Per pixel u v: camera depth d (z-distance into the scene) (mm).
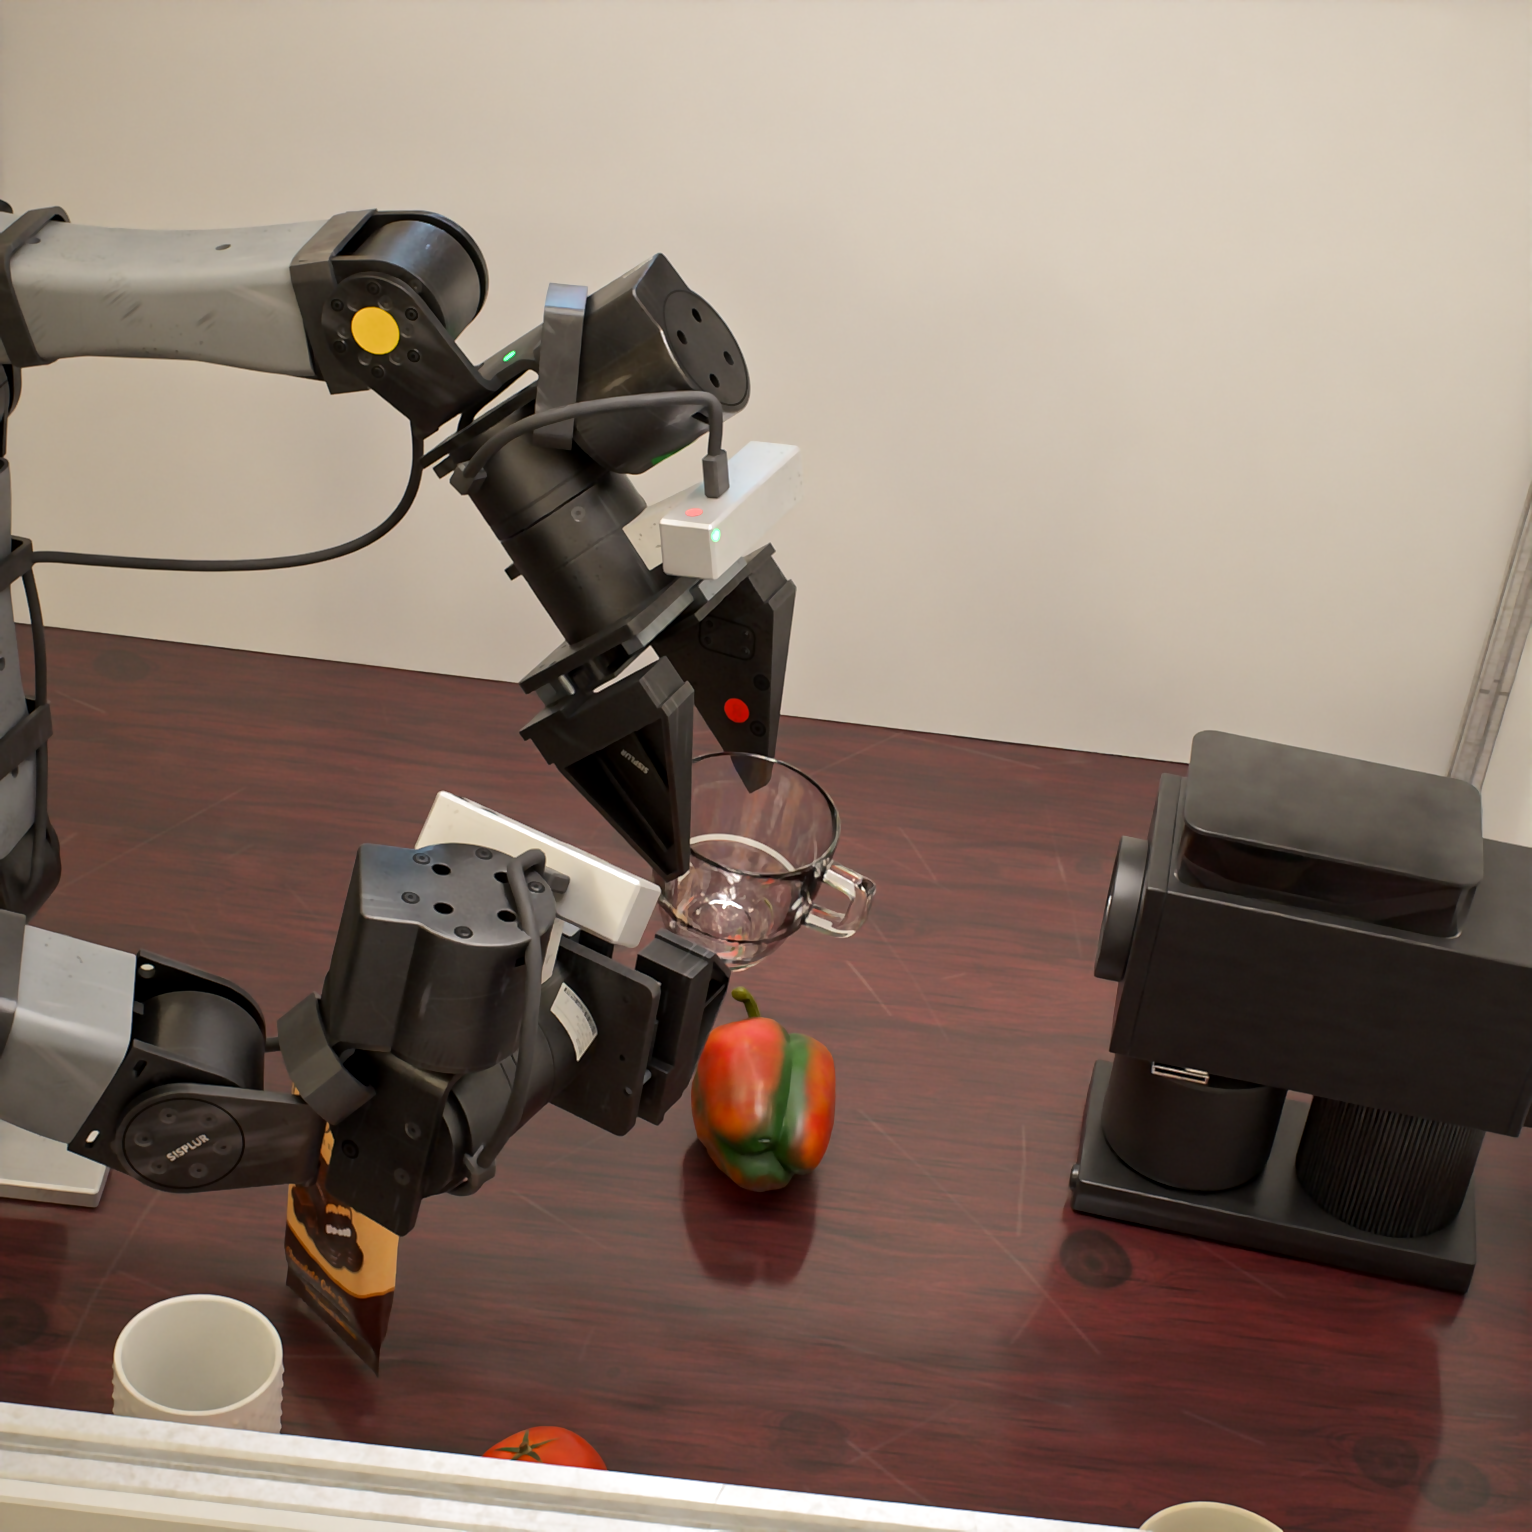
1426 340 1785
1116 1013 1514
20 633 1913
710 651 1348
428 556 1886
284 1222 1502
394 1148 1090
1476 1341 1537
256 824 1775
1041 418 1821
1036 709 1936
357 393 1825
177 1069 1052
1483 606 1884
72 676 1880
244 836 1764
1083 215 1747
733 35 1694
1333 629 1896
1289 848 1444
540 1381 1434
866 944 1752
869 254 1765
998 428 1825
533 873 1079
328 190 1752
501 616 1909
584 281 1780
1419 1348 1528
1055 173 1734
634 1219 1535
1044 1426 1451
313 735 1859
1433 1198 1550
